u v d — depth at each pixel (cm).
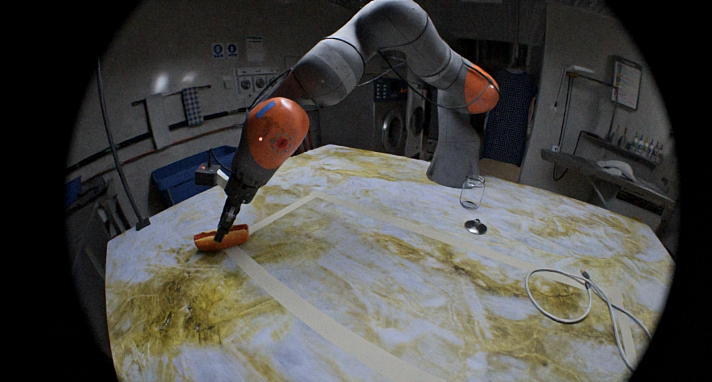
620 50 85.9
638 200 101.0
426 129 633.7
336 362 26.8
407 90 262.4
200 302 33.1
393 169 96.0
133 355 19.3
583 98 129.8
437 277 41.4
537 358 24.1
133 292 30.7
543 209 64.9
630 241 44.8
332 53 37.6
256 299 35.7
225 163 164.5
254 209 64.7
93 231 57.7
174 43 121.3
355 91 218.7
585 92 126.3
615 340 21.3
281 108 37.1
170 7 99.3
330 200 70.0
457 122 74.0
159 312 28.7
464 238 52.3
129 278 33.6
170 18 105.4
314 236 53.2
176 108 149.2
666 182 78.8
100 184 77.9
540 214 62.0
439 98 74.5
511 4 198.5
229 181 41.9
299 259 45.8
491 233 53.9
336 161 106.3
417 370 25.7
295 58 247.4
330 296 37.5
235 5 152.2
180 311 30.3
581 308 29.9
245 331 29.7
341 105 236.5
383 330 31.7
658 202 87.2
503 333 29.3
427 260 45.8
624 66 89.6
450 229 55.9
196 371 21.6
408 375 25.1
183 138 164.9
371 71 397.7
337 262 45.4
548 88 146.3
